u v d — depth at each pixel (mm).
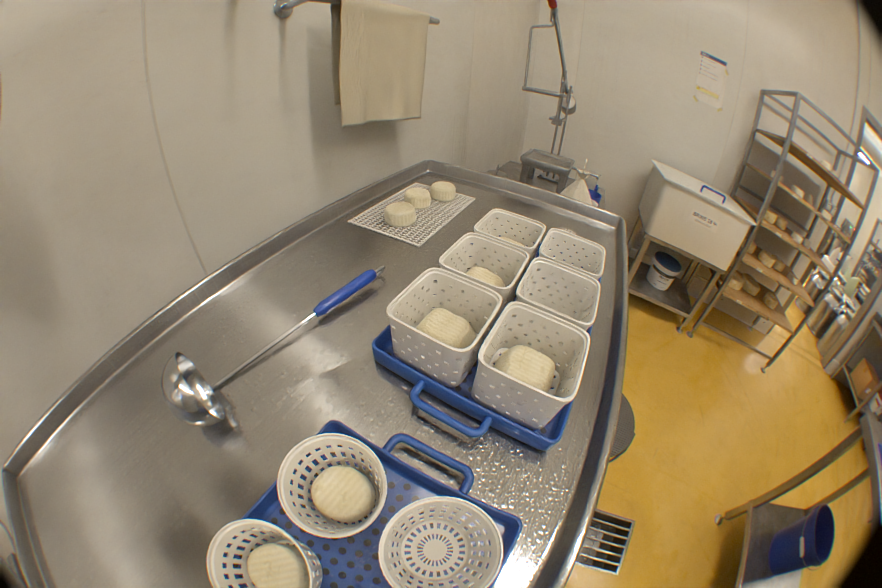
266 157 523
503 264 476
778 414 850
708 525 571
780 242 1117
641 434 1028
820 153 579
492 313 345
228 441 272
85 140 199
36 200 149
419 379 340
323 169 673
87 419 220
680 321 1599
